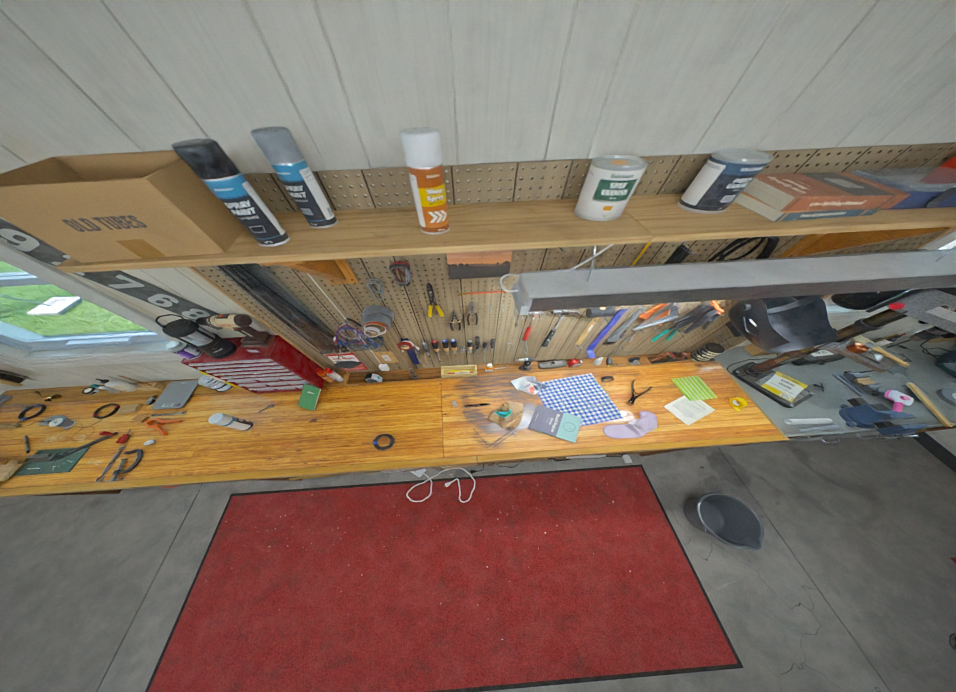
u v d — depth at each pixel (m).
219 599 1.577
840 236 0.812
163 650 1.451
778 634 1.440
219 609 1.549
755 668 1.365
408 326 1.199
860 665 1.364
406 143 0.436
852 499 1.842
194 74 0.467
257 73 0.471
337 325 1.155
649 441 1.290
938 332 0.946
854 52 0.497
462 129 0.565
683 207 0.641
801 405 1.414
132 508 1.904
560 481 1.953
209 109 0.510
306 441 1.327
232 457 1.284
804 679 1.339
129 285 0.894
